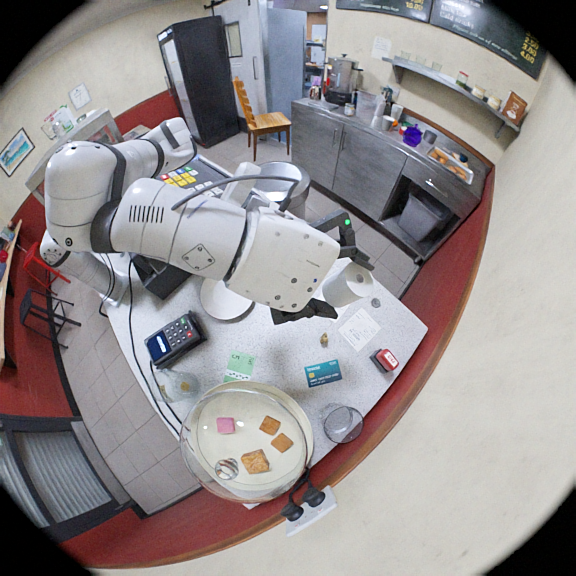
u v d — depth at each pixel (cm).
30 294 85.5
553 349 9.2
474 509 5.2
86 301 151.2
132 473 88.8
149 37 81.1
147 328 52.5
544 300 14.2
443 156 89.6
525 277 21.3
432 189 100.8
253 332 52.5
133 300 56.2
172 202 13.9
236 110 227.7
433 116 92.3
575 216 9.0
